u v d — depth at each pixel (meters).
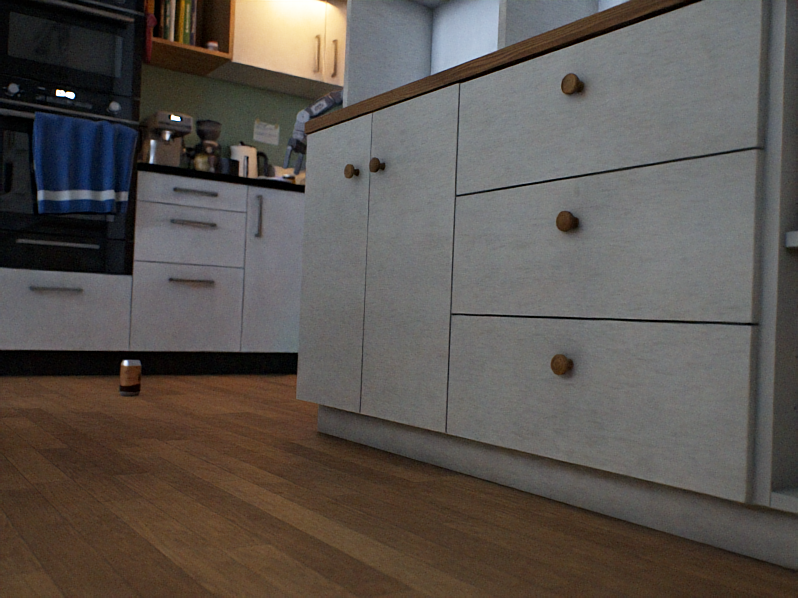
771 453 0.980
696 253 1.057
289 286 3.759
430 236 1.543
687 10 1.085
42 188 3.068
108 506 1.169
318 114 3.901
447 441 1.566
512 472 1.411
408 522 1.147
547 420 1.266
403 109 1.638
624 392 1.144
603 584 0.908
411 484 1.409
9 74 3.094
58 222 3.177
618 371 1.155
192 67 4.012
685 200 1.074
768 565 1.008
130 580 0.857
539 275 1.295
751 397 0.991
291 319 3.766
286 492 1.306
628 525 1.182
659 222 1.107
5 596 0.796
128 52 3.327
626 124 1.162
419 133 1.588
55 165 3.118
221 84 4.221
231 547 0.992
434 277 1.526
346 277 1.796
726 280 1.019
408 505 1.251
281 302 3.736
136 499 1.218
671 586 0.911
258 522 1.114
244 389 2.983
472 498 1.318
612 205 1.177
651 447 1.102
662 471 1.086
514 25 1.552
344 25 4.205
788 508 0.959
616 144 1.176
